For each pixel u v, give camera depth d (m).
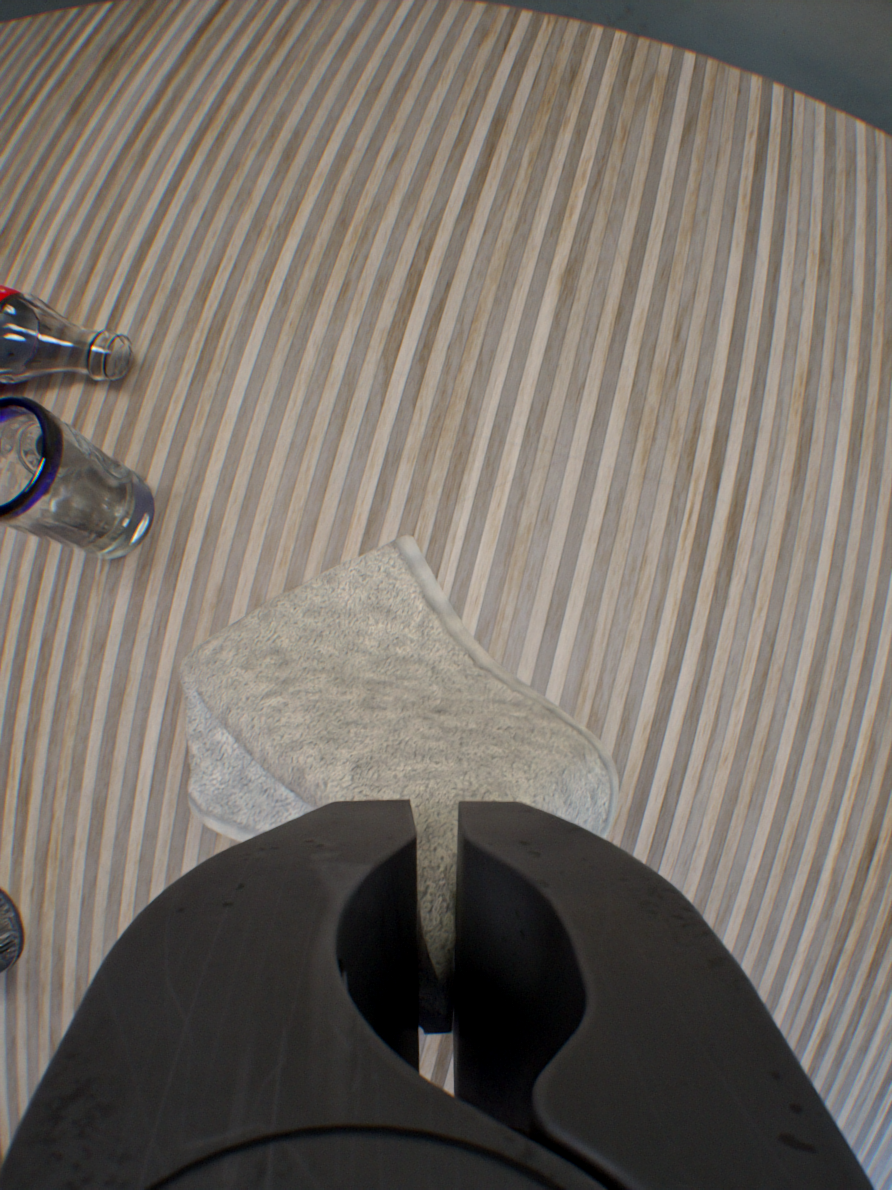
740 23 0.248
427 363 0.279
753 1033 0.053
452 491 0.286
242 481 0.282
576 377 0.283
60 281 0.265
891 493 0.293
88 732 0.290
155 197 0.262
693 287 0.279
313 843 0.092
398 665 0.260
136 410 0.275
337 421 0.281
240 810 0.287
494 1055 0.099
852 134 0.269
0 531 0.278
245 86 0.255
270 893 0.074
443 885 0.125
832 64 0.255
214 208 0.265
